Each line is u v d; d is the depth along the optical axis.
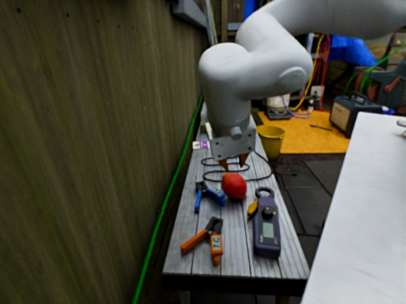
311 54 2.907
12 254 0.278
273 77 0.297
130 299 0.645
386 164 0.547
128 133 0.629
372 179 0.493
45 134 0.330
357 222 0.383
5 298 0.273
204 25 2.418
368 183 0.481
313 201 1.401
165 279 0.460
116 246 0.557
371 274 0.300
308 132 2.366
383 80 2.535
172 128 1.189
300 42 3.092
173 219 1.185
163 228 0.993
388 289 0.281
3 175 0.263
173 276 0.454
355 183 0.482
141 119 0.731
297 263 0.466
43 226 0.320
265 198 0.609
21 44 0.289
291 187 1.537
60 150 0.359
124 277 0.604
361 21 0.311
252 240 0.523
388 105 2.642
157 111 0.913
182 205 0.640
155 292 0.862
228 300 0.889
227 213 0.607
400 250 0.331
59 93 0.351
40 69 0.317
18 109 0.289
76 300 0.394
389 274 0.299
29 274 0.303
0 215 0.262
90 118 0.439
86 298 0.439
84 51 0.413
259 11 0.343
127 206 0.623
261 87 0.309
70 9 0.376
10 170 0.271
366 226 0.374
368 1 0.289
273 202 0.593
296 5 0.342
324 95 3.827
